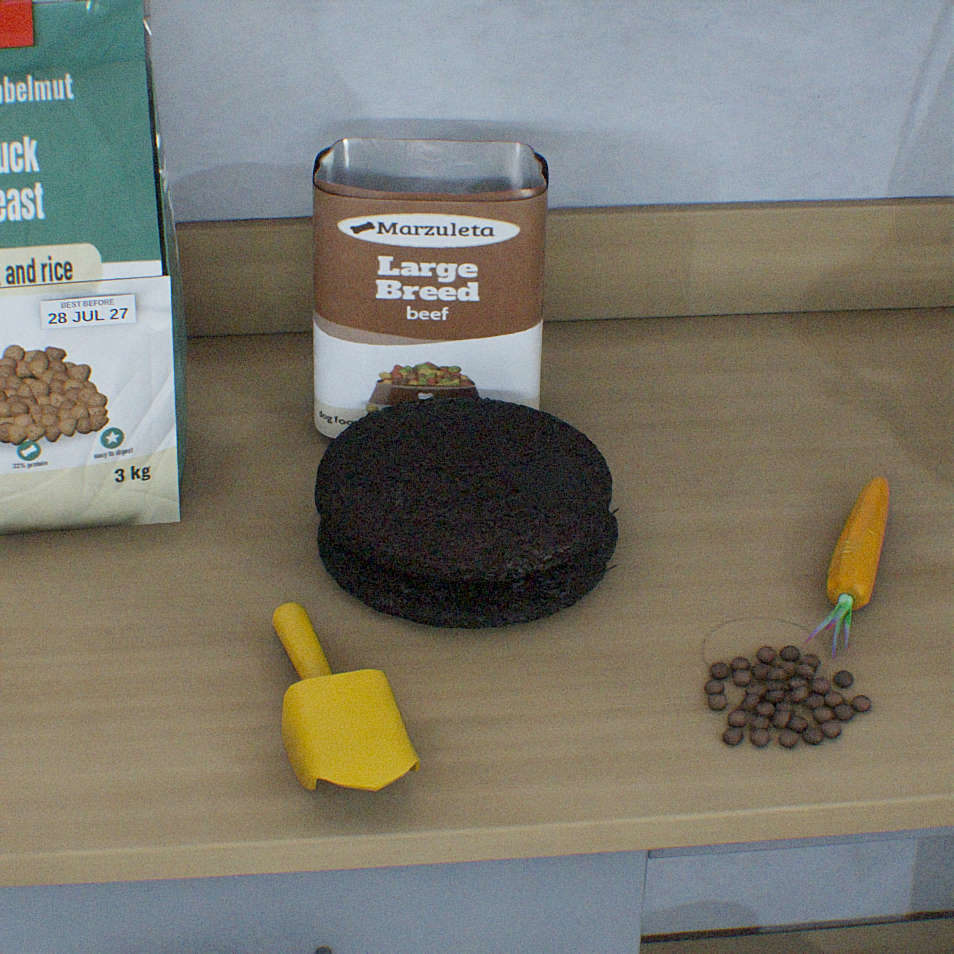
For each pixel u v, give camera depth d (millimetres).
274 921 1552
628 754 1577
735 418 1906
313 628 1678
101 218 1678
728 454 1864
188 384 1930
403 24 1899
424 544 1640
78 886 1520
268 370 1949
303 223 1952
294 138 1937
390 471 1696
